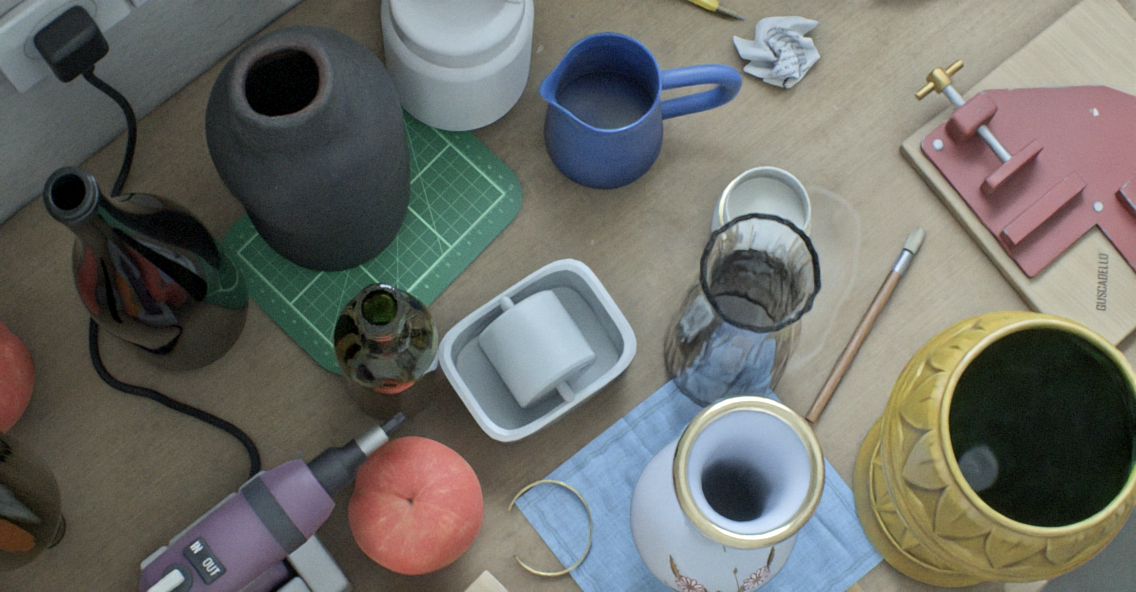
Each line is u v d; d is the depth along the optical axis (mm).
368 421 1200
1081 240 1221
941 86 1220
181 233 1052
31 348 1209
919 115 1253
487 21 1129
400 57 1150
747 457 1015
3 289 1218
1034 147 1208
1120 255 1219
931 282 1225
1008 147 1230
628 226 1232
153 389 1203
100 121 1213
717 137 1247
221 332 1154
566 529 1184
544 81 1149
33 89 1108
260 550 1021
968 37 1267
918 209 1237
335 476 1039
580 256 1227
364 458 1048
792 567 1180
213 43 1234
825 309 1220
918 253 1230
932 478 981
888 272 1227
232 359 1209
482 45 1124
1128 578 2074
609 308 1175
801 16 1268
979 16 1270
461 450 1196
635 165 1211
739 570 1087
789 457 965
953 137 1226
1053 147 1231
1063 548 971
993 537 969
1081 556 1003
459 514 1120
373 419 1200
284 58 1111
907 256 1220
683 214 1234
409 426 1200
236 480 1190
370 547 1121
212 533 1020
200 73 1260
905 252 1221
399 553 1116
